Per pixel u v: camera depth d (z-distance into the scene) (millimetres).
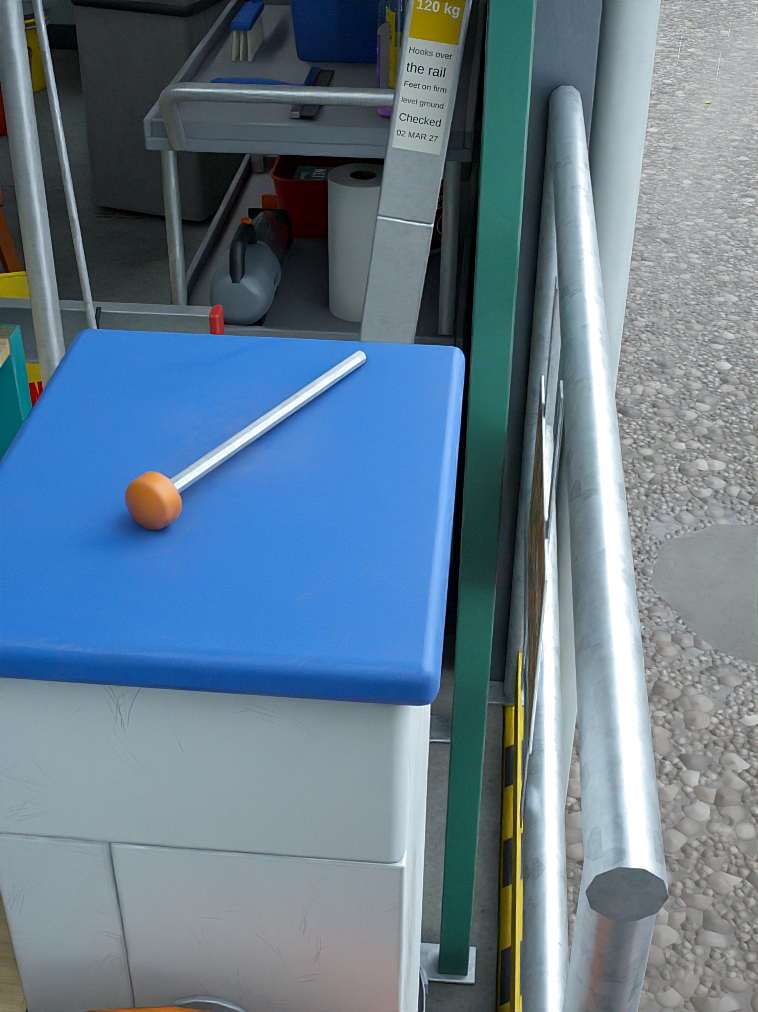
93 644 563
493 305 1275
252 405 727
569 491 988
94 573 602
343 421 714
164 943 678
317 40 2288
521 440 2053
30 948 690
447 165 1994
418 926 960
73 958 691
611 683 789
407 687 553
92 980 700
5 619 575
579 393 1079
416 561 612
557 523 2229
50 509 644
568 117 1640
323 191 2451
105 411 721
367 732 585
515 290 1265
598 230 1931
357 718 581
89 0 3705
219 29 2422
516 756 2054
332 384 738
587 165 1524
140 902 662
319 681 555
